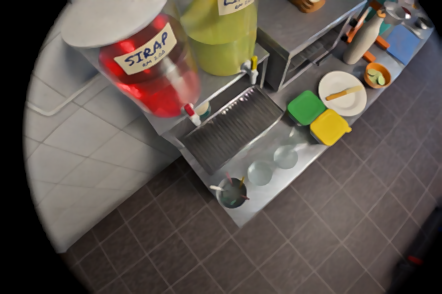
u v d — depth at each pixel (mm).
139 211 1452
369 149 1586
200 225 1423
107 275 1297
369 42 652
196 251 1368
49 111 508
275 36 551
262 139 703
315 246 1371
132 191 1446
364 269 1308
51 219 905
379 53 822
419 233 1365
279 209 1454
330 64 800
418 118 1670
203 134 706
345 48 827
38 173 637
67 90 523
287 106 677
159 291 1277
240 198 642
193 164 678
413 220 1401
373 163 1549
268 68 681
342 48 826
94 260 1328
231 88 767
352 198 1470
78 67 500
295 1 581
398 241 1358
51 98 497
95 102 636
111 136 828
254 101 722
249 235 1401
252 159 682
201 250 1370
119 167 1065
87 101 610
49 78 451
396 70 795
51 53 407
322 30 562
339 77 764
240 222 621
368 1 676
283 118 727
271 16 576
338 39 748
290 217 1436
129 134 914
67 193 875
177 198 1481
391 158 1560
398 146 1591
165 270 1324
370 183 1501
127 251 1359
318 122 657
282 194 1486
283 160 680
